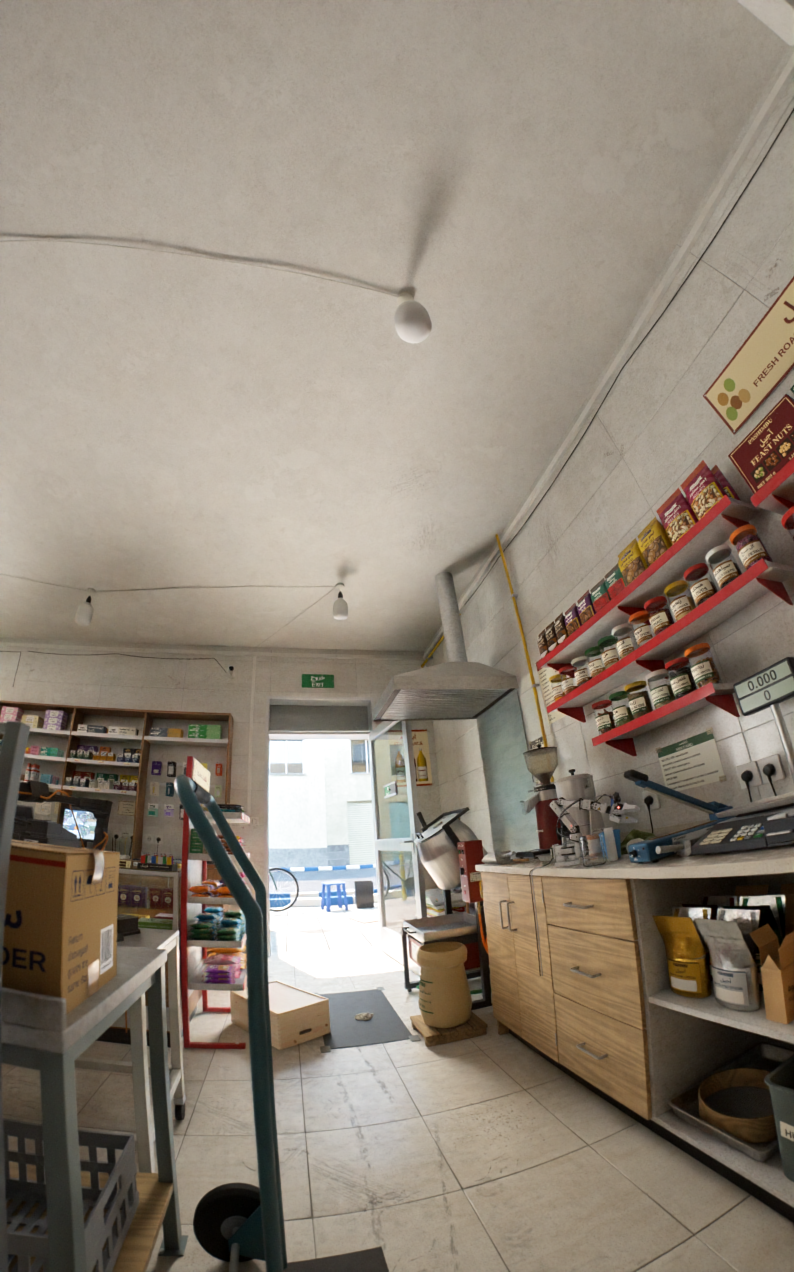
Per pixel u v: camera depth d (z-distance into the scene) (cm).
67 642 410.3
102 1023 47.9
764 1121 48.1
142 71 70.1
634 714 152.2
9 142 76.5
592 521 204.0
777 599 106.4
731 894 101.3
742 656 119.5
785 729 92.6
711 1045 77.3
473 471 251.5
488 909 180.0
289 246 133.5
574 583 220.2
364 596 374.8
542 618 251.7
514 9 61.0
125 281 134.6
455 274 146.9
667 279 131.2
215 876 311.7
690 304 125.3
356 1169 74.3
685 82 70.2
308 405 204.5
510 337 173.0
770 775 102.1
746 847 73.5
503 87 82.2
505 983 154.3
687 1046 77.3
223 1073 126.0
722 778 122.6
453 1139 84.9
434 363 186.3
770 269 88.6
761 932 65.5
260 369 183.2
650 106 79.7
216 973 169.4
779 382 96.4
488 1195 60.5
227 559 314.8
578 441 212.0
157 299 144.7
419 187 115.3
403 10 63.1
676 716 142.2
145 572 319.5
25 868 47.3
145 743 367.4
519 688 275.7
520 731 268.9
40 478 220.6
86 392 177.7
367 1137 89.0
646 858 98.3
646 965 88.8
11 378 159.9
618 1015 90.2
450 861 233.4
